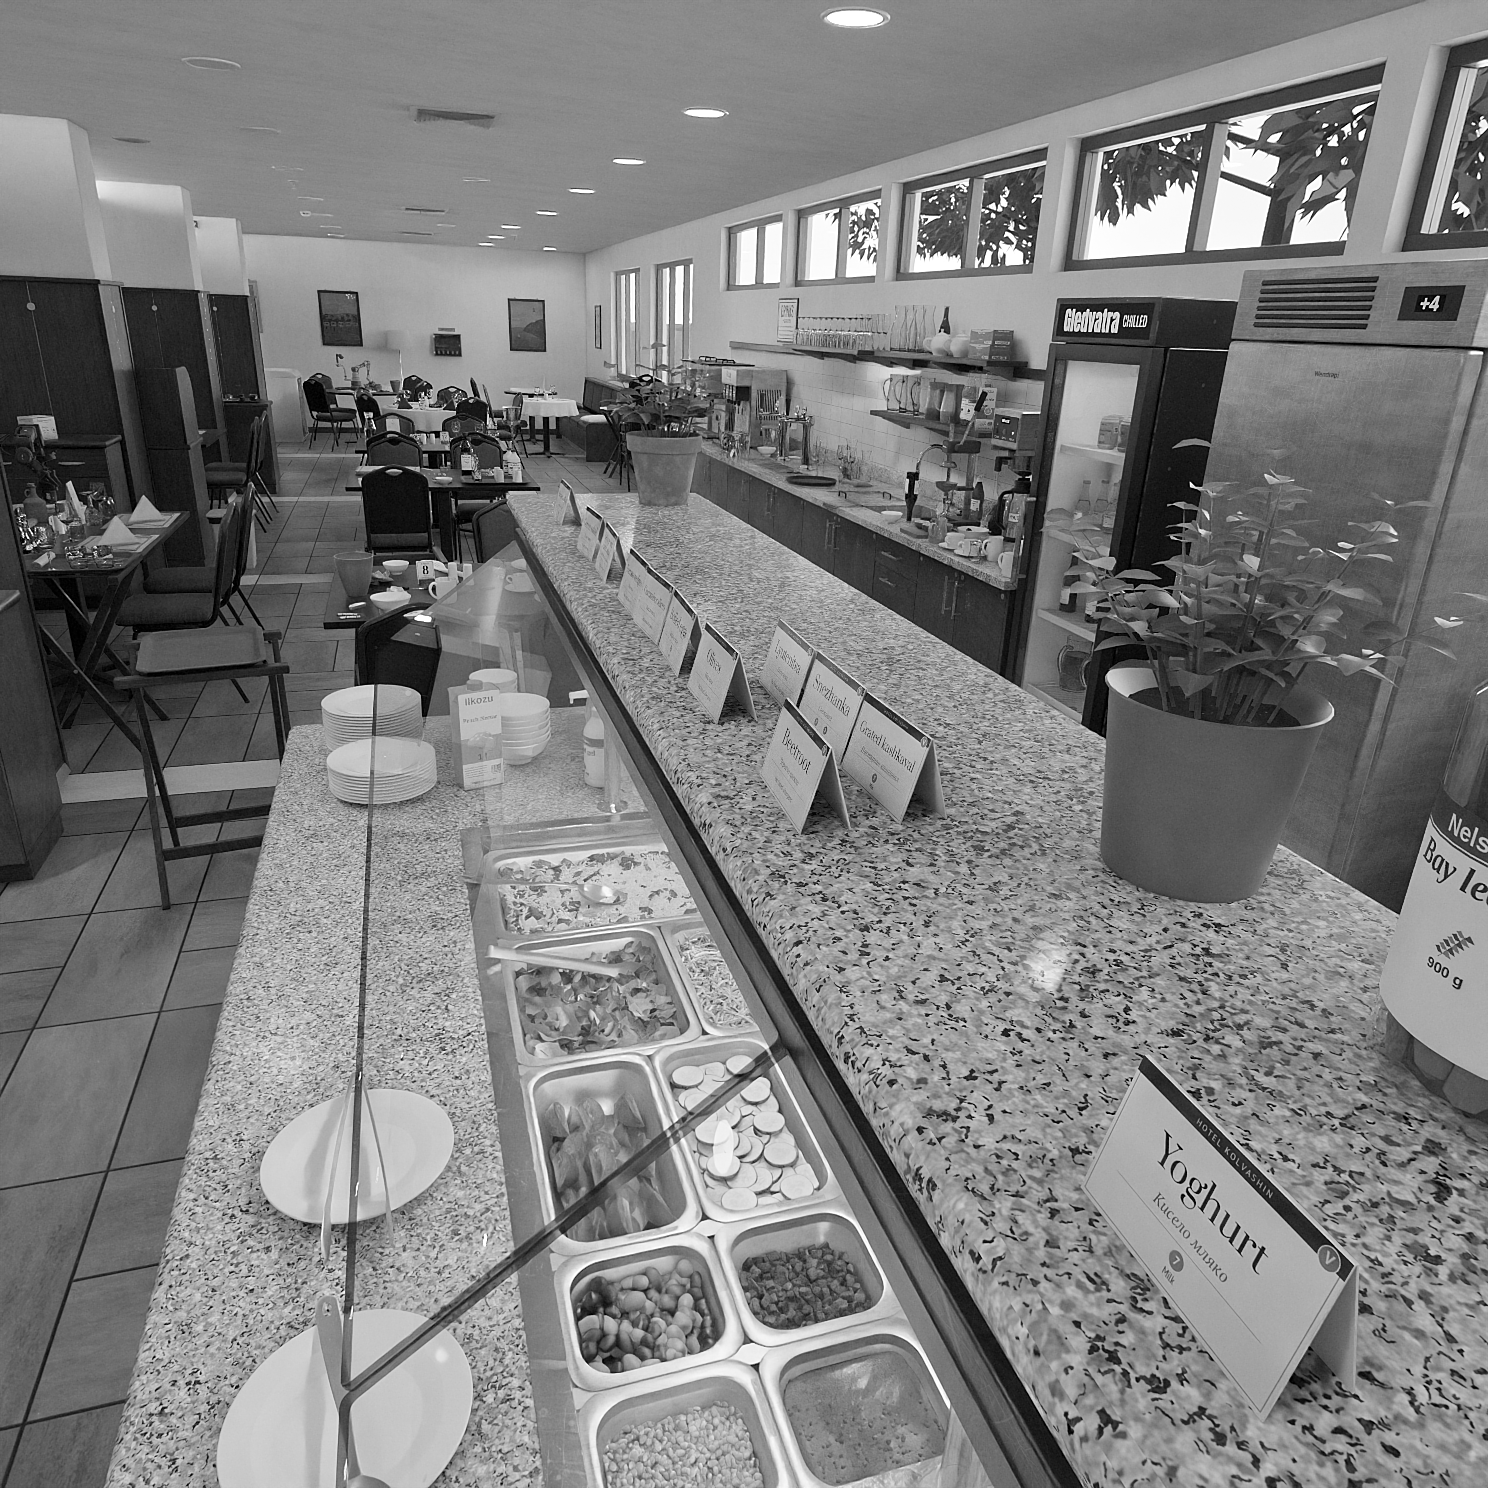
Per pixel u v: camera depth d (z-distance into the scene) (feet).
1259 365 9.030
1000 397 17.970
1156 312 11.022
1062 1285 1.171
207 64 14.896
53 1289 6.830
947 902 1.949
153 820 11.190
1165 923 1.907
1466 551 7.927
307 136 20.956
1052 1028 1.606
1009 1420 1.253
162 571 18.572
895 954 1.780
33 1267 6.980
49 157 20.111
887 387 22.093
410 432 32.264
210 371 32.748
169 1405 3.101
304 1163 3.965
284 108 18.090
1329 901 2.005
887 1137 1.436
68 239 20.653
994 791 2.430
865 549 18.445
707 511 5.900
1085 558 1.804
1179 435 11.588
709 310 34.157
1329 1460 0.998
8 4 12.303
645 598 3.607
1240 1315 1.072
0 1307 6.695
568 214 34.710
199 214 40.355
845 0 10.925
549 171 24.631
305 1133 4.073
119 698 17.010
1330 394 8.364
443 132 19.872
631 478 42.810
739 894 2.045
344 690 7.868
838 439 24.792
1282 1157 1.368
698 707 2.888
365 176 26.886
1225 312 11.207
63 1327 6.581
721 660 2.820
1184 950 1.825
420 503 21.776
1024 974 1.739
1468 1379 1.082
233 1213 3.764
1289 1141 1.396
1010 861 2.110
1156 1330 1.122
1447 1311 1.158
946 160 19.130
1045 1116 1.424
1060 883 2.033
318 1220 3.662
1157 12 10.917
